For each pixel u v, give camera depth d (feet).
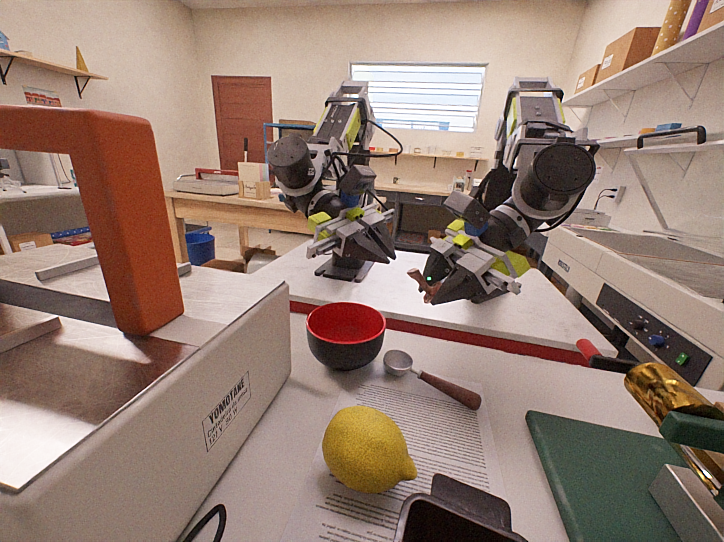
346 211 1.451
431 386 1.463
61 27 8.984
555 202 0.999
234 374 0.947
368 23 12.032
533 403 1.407
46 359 0.706
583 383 1.568
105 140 0.638
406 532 0.758
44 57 8.070
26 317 0.862
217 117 14.815
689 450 0.773
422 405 1.344
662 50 5.340
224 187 6.196
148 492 0.670
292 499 0.941
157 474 0.689
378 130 13.346
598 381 1.592
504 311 2.089
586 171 0.981
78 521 0.523
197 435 0.810
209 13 13.238
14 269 1.162
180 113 13.577
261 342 1.092
